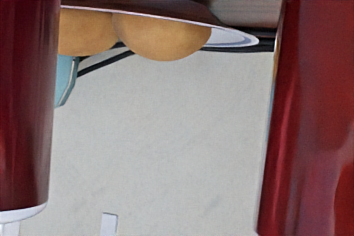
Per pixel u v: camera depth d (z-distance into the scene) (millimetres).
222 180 910
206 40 573
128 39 553
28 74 339
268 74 886
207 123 926
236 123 905
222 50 892
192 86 941
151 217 962
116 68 1006
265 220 139
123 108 996
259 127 888
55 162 1053
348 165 122
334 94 125
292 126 133
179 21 520
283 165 135
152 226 960
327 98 126
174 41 548
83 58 976
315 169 127
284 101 138
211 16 575
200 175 927
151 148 968
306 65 132
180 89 950
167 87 961
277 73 143
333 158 124
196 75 939
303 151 130
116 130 1000
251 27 692
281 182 135
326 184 125
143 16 544
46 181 369
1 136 325
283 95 138
